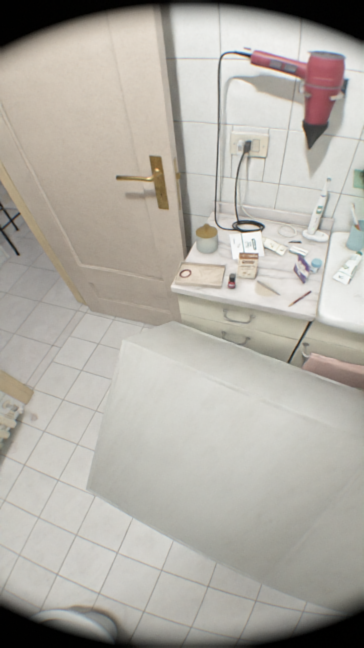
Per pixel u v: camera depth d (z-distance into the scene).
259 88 0.788
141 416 1.002
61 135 0.943
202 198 1.196
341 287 0.960
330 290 0.956
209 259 1.068
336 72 0.611
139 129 0.845
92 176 1.065
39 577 1.192
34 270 2.305
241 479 0.909
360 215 1.035
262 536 0.929
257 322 1.091
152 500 1.074
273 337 1.144
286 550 0.907
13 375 1.797
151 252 1.341
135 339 0.982
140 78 0.712
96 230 1.322
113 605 1.123
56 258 1.662
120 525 1.319
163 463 1.012
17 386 1.581
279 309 0.929
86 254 1.502
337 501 0.805
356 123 0.784
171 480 1.016
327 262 1.022
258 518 0.919
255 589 1.136
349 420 0.818
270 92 0.789
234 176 1.069
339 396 0.959
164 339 1.046
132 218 1.195
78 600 1.135
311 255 1.049
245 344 1.261
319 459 0.801
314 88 0.658
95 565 1.223
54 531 1.311
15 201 1.357
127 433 1.043
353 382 1.107
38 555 1.249
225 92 0.826
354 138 0.823
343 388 1.032
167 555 1.239
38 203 1.253
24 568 1.214
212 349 1.072
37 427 1.607
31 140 0.989
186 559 1.225
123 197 1.113
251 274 0.983
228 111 0.874
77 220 1.300
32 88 0.811
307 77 0.652
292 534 0.885
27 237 2.550
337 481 0.794
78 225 1.327
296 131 0.864
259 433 0.853
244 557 0.978
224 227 1.161
